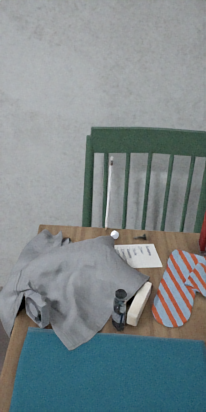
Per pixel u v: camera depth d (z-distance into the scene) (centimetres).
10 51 122.9
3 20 118.4
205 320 71.6
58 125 134.8
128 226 155.2
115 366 61.7
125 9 116.5
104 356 63.0
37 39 121.0
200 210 127.1
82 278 73.1
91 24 118.7
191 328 69.8
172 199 148.8
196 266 81.9
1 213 153.0
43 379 58.8
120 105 131.0
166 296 76.0
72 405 55.9
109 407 56.0
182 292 77.1
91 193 123.3
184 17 117.4
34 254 81.9
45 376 59.3
